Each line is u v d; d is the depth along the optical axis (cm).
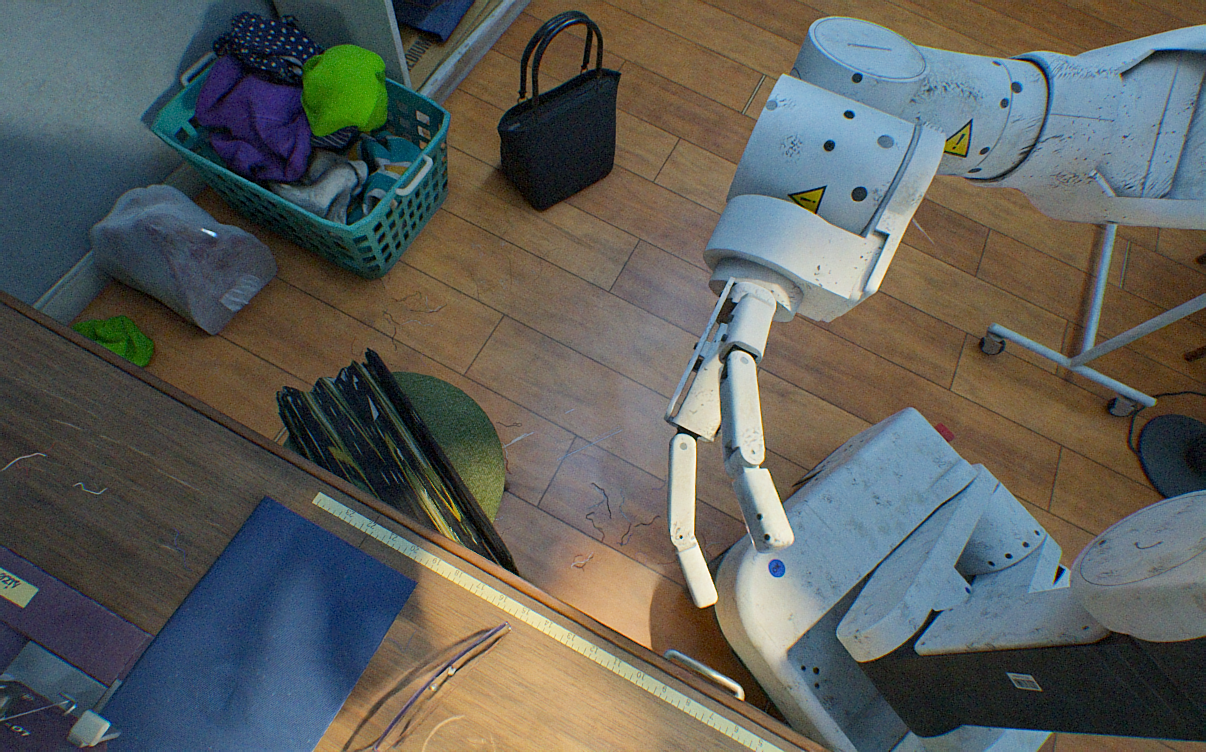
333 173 137.9
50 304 137.6
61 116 122.8
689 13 204.0
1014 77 38.7
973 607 77.6
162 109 136.4
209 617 57.2
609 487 142.3
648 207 173.0
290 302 151.4
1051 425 160.0
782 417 153.2
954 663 72.9
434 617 59.2
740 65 197.4
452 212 165.8
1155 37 40.0
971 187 187.9
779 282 32.8
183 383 141.3
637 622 132.0
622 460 145.0
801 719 99.1
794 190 33.3
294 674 56.1
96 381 64.3
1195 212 40.6
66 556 57.9
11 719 40.9
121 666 55.1
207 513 60.6
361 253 142.7
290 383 143.8
